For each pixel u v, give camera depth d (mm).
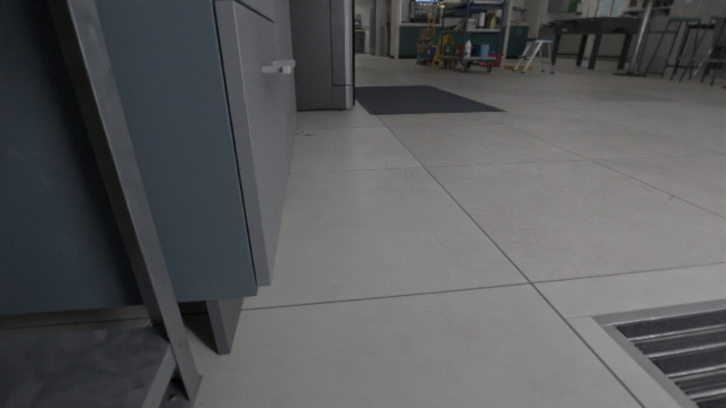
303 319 553
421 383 447
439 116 2072
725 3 6662
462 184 1078
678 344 500
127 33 313
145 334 392
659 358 480
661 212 896
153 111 343
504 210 910
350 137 1613
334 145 1488
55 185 360
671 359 474
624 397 424
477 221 854
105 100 280
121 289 422
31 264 393
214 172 377
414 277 651
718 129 1802
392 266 683
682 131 1750
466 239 776
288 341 511
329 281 641
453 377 455
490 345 503
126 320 548
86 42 258
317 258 709
